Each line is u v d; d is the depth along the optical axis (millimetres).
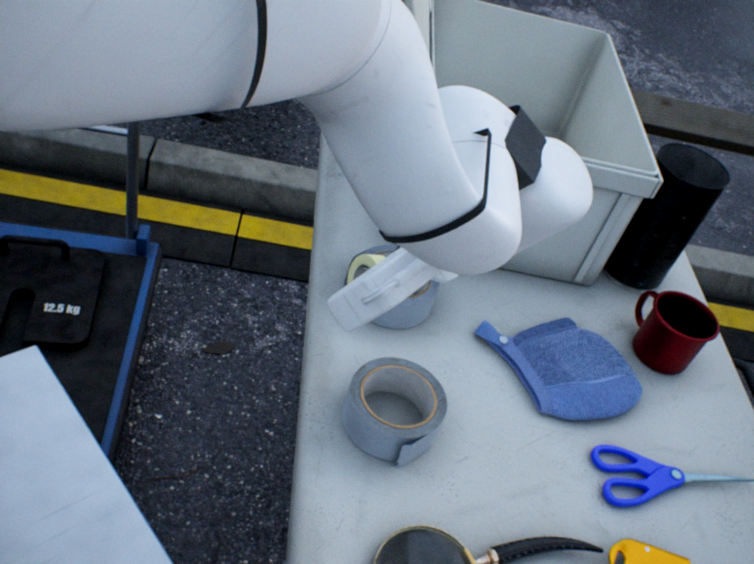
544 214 605
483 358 1001
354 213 1149
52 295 1655
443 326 1025
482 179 550
